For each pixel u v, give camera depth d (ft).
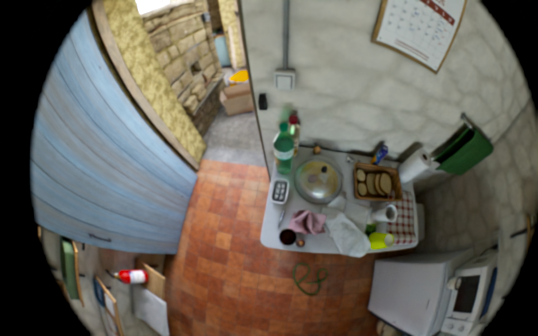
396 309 1.717
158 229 2.930
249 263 3.743
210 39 4.240
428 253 2.657
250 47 1.229
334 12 0.789
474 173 1.702
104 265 1.011
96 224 0.997
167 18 1.805
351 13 0.752
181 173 4.024
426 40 0.619
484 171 1.322
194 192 4.735
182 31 2.630
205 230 4.135
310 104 1.901
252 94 1.946
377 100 1.577
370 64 1.187
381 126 1.969
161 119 2.976
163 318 1.456
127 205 1.947
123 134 1.750
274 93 1.817
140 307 1.337
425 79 1.042
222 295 3.158
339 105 1.847
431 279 1.298
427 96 1.238
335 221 2.068
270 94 1.839
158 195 3.029
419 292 1.407
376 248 1.776
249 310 2.977
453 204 2.388
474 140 1.005
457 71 0.666
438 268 1.266
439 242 2.546
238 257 3.809
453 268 1.079
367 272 3.505
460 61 0.531
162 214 3.158
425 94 1.224
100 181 1.233
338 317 2.808
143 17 1.020
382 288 2.636
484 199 1.217
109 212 1.405
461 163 1.559
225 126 6.189
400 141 2.128
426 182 3.277
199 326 2.381
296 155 2.651
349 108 1.827
